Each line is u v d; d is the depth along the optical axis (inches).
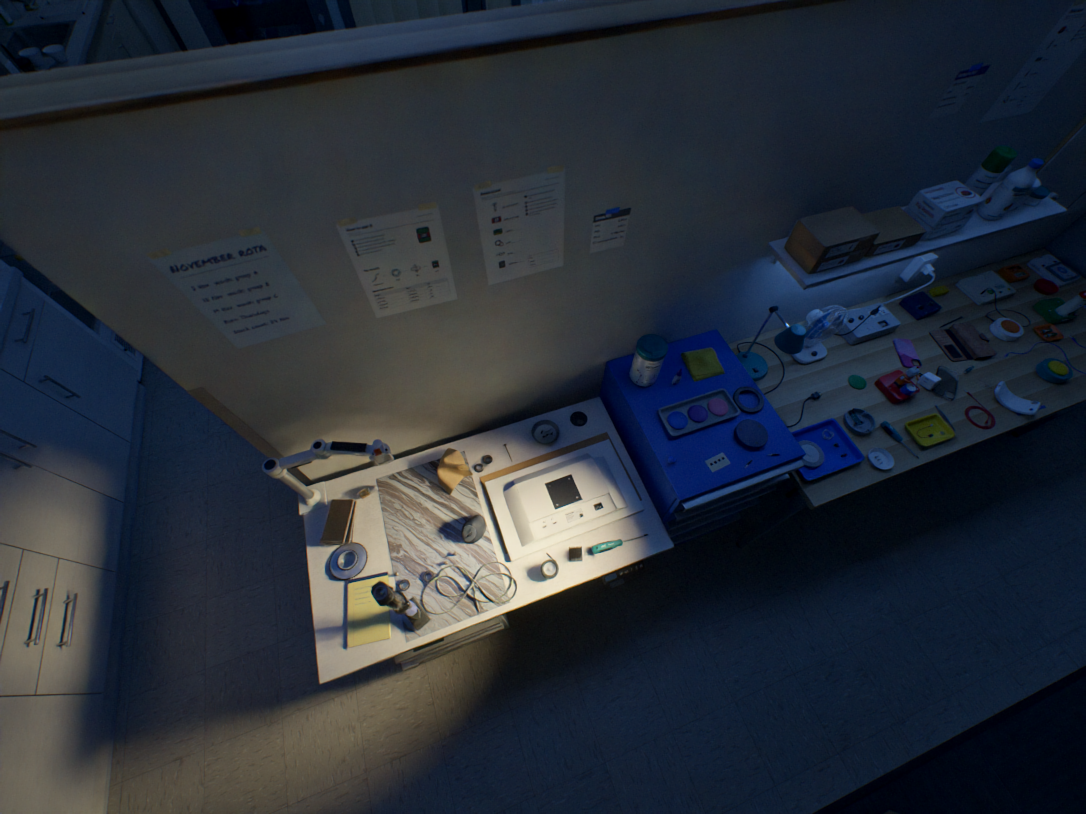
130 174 29.52
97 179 29.13
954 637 82.13
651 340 61.35
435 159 35.46
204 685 77.34
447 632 55.42
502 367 60.78
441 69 30.73
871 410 71.09
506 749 73.26
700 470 59.70
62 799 61.31
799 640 81.65
